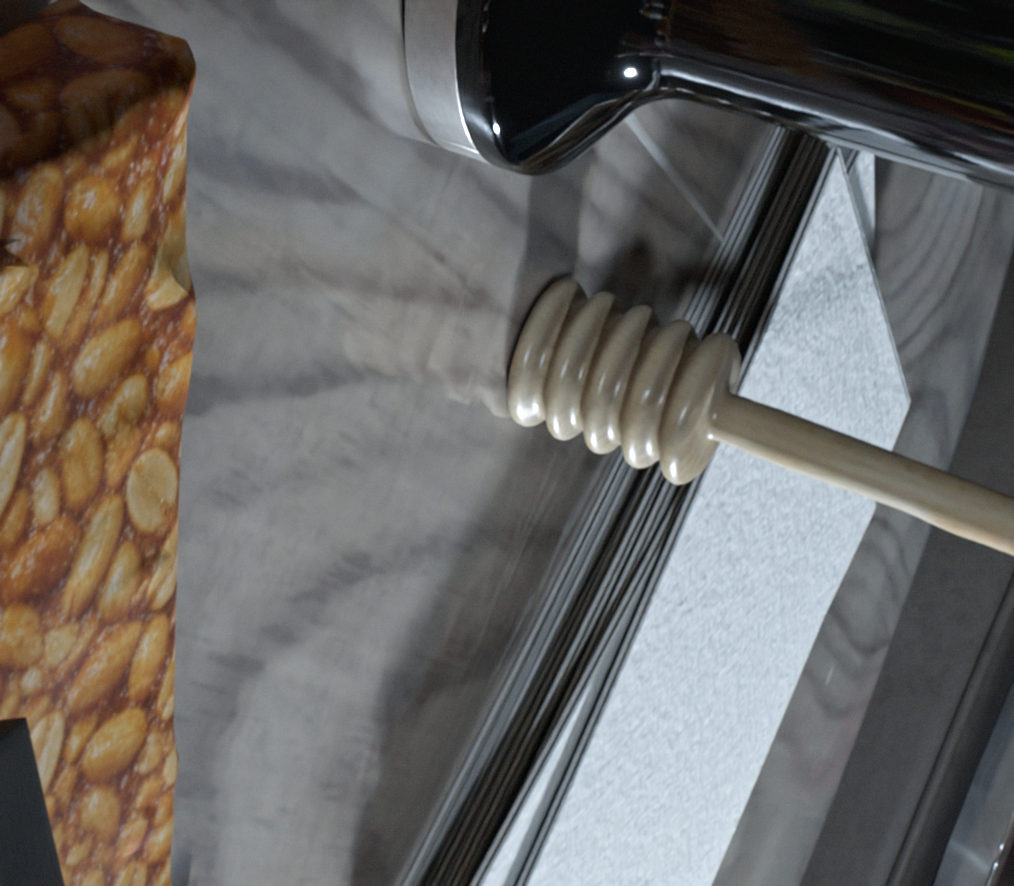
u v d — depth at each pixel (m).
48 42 0.201
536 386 0.330
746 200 0.402
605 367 0.324
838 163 0.388
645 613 0.368
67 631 0.214
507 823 0.351
